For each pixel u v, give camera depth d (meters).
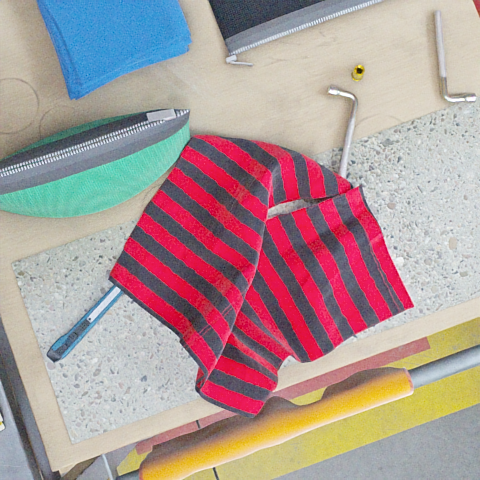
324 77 0.898
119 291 0.871
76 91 0.875
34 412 0.866
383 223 0.881
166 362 0.869
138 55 0.875
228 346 0.867
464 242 0.879
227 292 0.837
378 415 1.728
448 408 1.728
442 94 0.889
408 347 1.741
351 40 0.902
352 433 1.725
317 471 1.718
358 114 0.894
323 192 0.860
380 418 1.727
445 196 0.884
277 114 0.895
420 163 0.887
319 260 0.857
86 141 0.786
